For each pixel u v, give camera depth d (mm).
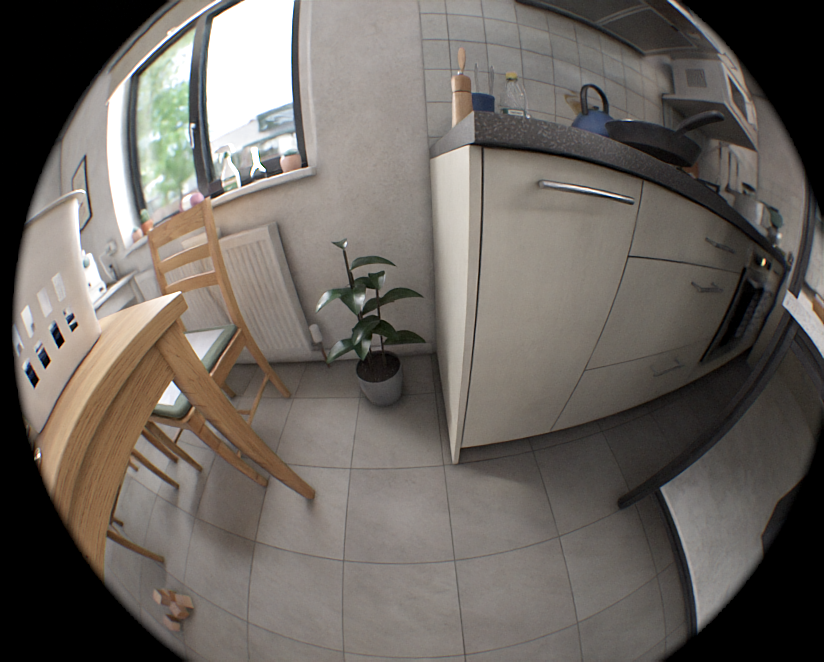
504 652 212
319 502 642
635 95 471
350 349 788
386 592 412
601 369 524
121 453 118
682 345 521
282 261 839
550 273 361
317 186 747
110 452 98
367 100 584
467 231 325
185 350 284
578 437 775
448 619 336
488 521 585
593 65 436
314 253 897
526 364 482
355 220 838
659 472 387
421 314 1101
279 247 813
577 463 691
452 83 379
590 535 469
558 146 223
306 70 476
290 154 694
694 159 228
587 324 431
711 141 450
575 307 404
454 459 736
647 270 360
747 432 302
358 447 825
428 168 746
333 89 542
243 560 409
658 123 522
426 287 1023
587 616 238
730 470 257
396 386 920
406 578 451
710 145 470
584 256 344
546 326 426
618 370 538
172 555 286
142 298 833
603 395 602
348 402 999
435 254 867
